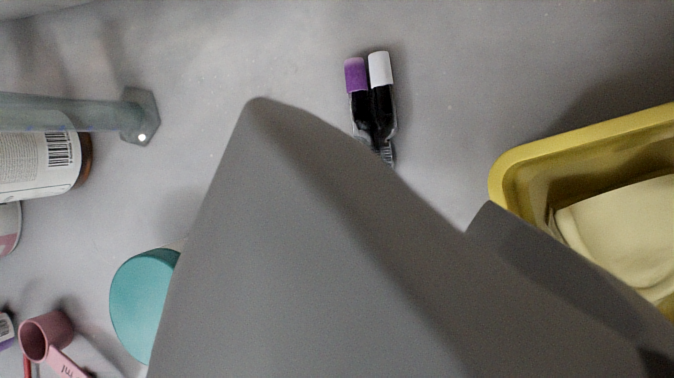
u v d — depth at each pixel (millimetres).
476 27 252
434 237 66
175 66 321
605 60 232
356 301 55
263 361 67
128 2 329
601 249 222
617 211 221
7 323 397
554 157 238
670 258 211
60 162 326
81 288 375
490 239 135
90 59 347
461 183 263
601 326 71
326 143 83
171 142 329
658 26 223
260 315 69
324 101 286
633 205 218
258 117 92
